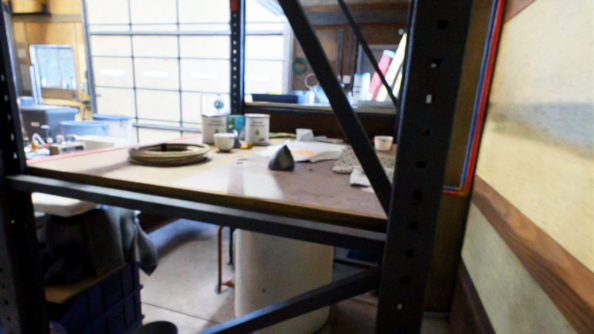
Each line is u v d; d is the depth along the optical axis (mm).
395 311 554
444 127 472
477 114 1397
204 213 657
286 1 525
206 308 1777
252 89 5733
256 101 2125
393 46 4951
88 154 1057
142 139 6682
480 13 1468
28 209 874
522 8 1225
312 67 534
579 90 786
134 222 1345
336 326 1689
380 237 568
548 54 973
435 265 1760
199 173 883
